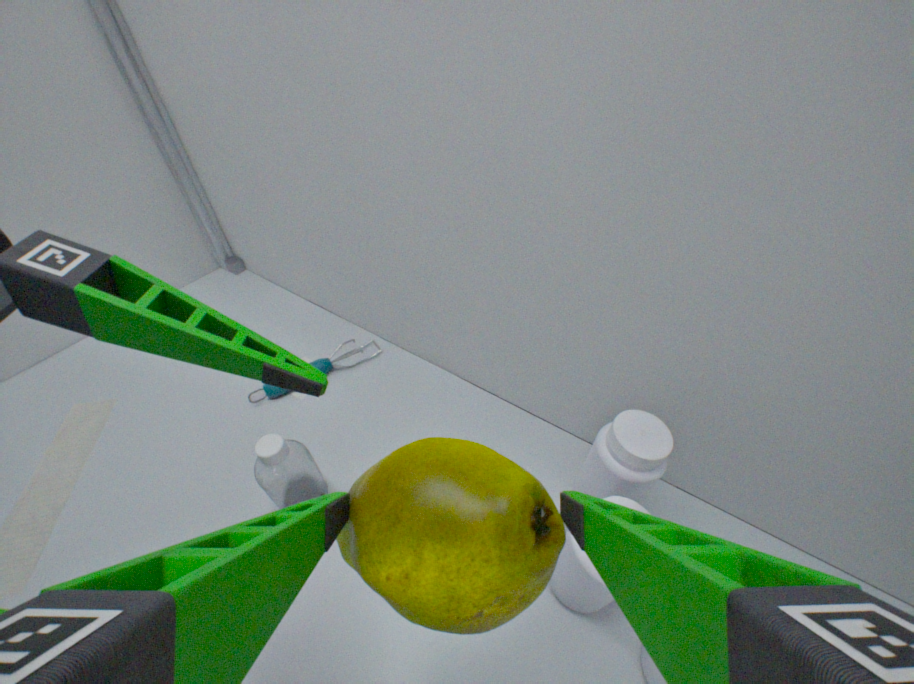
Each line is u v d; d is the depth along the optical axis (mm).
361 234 547
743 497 452
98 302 117
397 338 669
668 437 364
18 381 615
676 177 292
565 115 308
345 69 394
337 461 526
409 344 659
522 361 523
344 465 522
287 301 769
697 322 353
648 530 80
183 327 125
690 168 283
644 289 362
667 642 64
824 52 213
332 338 696
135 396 598
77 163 586
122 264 126
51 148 556
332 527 110
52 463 515
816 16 207
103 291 127
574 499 116
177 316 138
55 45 517
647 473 369
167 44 526
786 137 244
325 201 546
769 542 458
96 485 495
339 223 560
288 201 597
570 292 411
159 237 725
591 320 418
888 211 238
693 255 319
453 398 604
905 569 388
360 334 704
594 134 305
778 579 58
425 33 328
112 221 654
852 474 358
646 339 394
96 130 589
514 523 100
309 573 95
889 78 206
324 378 142
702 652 55
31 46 500
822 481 381
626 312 388
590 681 366
